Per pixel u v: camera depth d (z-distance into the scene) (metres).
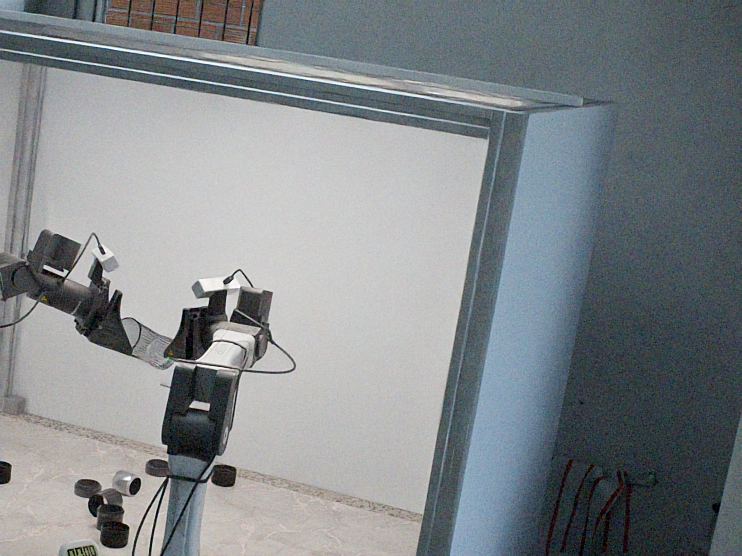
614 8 2.981
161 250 3.108
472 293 1.741
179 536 2.036
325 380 3.023
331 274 2.980
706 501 3.088
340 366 3.006
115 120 3.096
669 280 3.037
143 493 2.875
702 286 3.016
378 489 3.021
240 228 3.034
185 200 3.068
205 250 3.071
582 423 3.152
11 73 3.069
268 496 2.966
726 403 3.040
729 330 3.012
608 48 2.999
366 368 2.987
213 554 2.608
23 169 3.150
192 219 3.070
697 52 2.940
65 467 2.960
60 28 3.072
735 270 2.988
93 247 3.165
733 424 3.042
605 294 3.088
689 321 3.037
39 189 3.189
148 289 3.134
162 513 2.779
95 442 3.152
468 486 1.831
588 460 3.161
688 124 2.971
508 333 1.889
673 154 2.991
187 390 2.006
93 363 3.213
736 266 2.986
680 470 3.096
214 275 3.073
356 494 3.041
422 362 2.942
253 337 2.191
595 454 3.153
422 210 2.889
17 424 3.197
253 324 2.267
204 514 2.807
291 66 2.895
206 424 1.997
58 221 3.185
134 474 2.852
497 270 1.727
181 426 2.000
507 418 2.065
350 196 2.938
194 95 3.022
